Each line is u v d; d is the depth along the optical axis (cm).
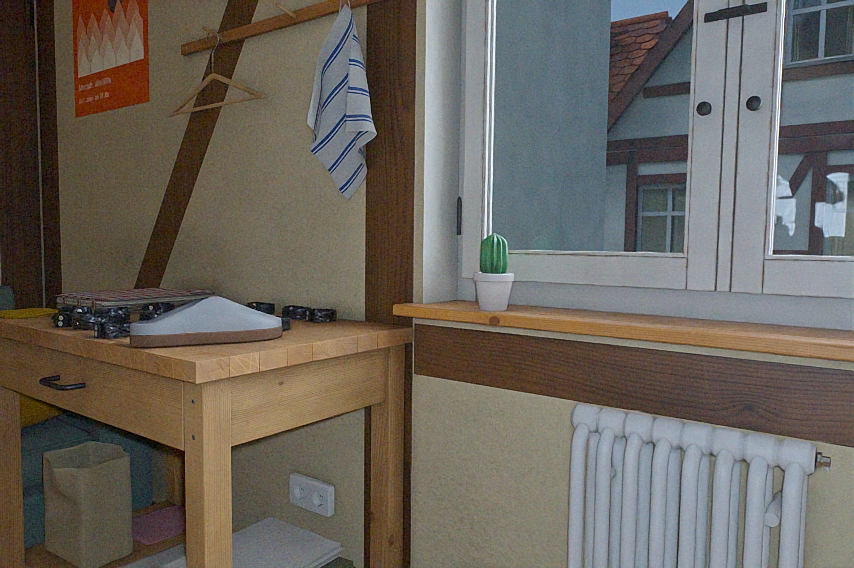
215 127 184.9
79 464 172.2
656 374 112.8
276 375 117.7
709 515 108.8
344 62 150.1
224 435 107.7
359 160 146.4
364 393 137.6
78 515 155.9
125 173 215.6
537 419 127.5
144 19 203.8
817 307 109.4
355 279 155.0
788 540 90.3
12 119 244.4
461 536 140.0
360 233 153.3
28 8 246.8
